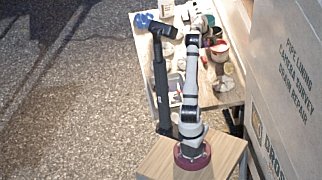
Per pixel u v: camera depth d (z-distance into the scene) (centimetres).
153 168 264.3
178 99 294.5
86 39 473.6
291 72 212.9
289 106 219.4
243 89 296.5
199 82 302.5
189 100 243.4
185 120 245.1
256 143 280.6
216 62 312.3
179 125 249.7
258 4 243.2
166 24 219.7
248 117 288.1
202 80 303.3
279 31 220.6
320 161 195.9
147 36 332.1
